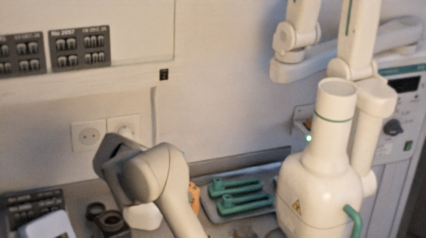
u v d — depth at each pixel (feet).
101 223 4.329
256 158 5.481
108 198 5.052
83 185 4.991
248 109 5.199
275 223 4.896
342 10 3.574
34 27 4.018
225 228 4.818
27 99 4.240
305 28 4.048
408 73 5.168
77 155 4.862
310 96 5.356
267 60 4.991
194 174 5.334
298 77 4.330
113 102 4.712
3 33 3.969
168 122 4.989
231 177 5.356
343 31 3.606
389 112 3.547
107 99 4.679
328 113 3.386
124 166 2.661
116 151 3.379
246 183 5.259
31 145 4.669
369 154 3.747
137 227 4.740
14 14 3.926
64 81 4.262
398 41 4.881
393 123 5.375
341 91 3.390
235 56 4.865
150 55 4.425
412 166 6.343
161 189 2.627
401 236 6.935
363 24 3.477
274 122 5.376
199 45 4.698
